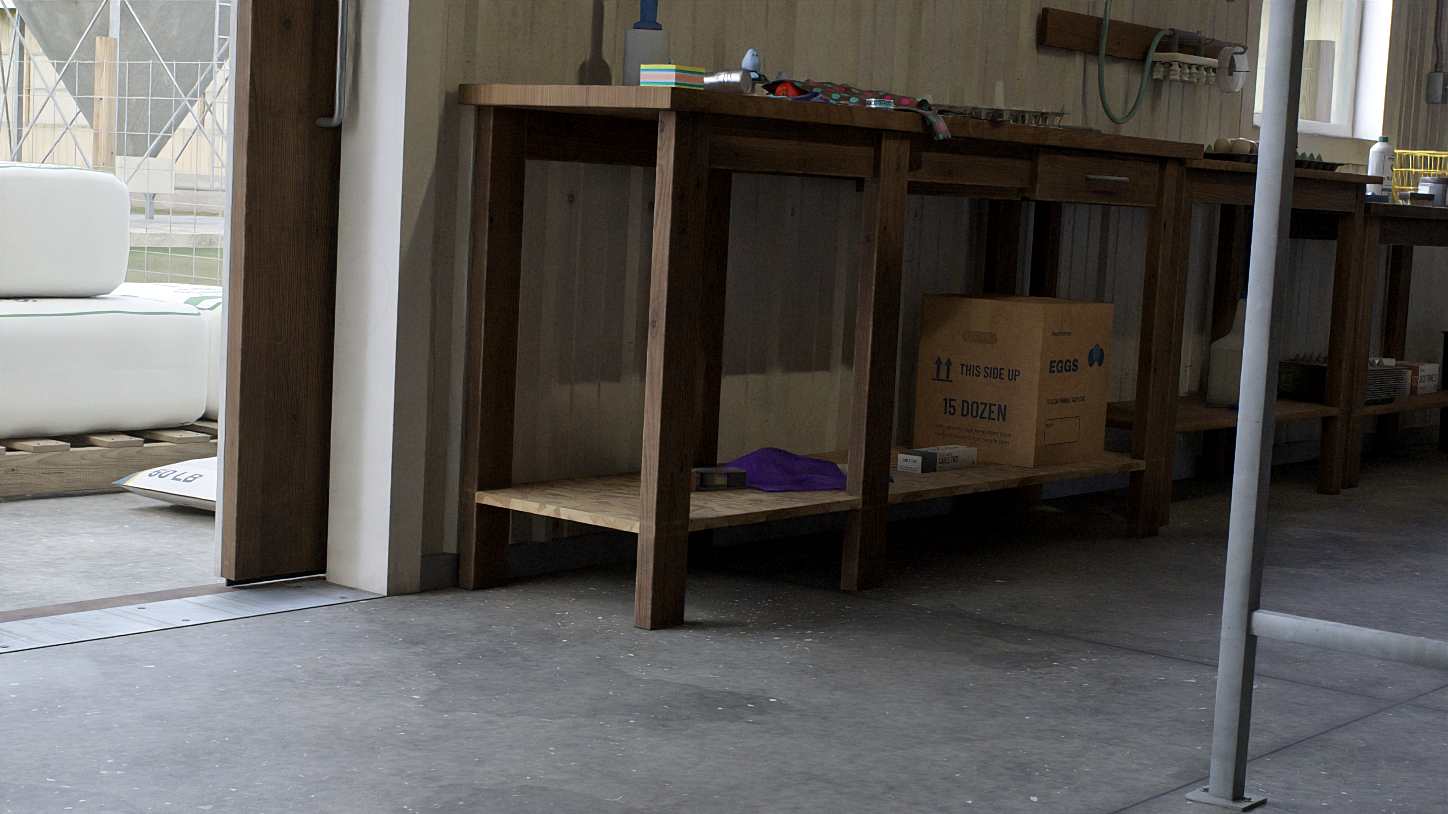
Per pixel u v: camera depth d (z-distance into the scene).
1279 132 2.636
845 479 4.254
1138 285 5.783
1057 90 5.358
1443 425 7.135
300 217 3.772
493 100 3.722
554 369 4.047
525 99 3.673
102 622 3.428
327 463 3.895
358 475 3.805
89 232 4.847
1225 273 6.027
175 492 4.441
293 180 3.751
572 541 4.132
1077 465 4.719
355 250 3.782
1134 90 5.654
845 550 4.062
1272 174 2.644
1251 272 2.668
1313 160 5.482
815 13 4.568
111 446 4.738
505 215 3.833
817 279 4.679
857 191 4.660
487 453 3.862
